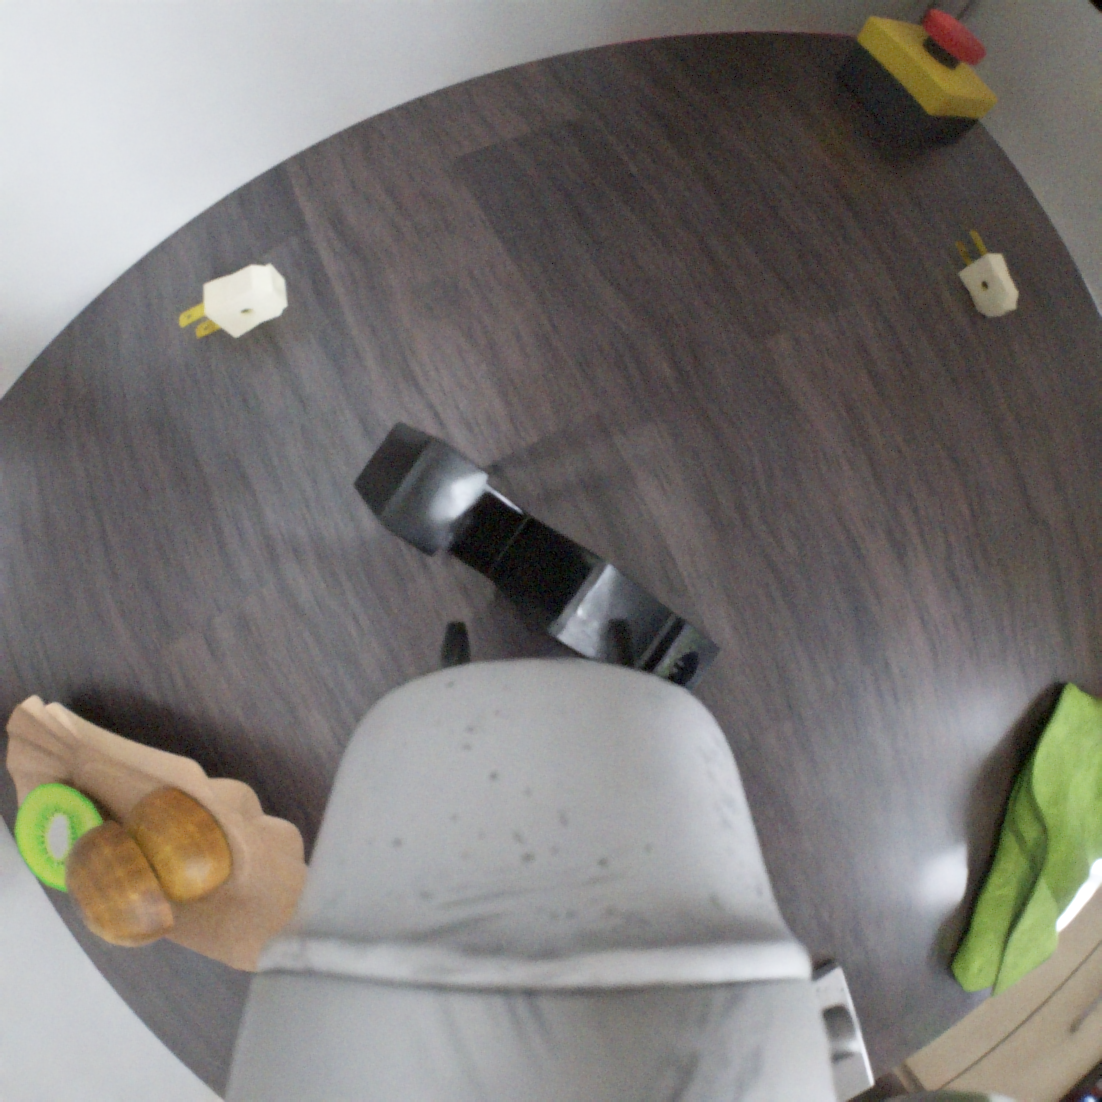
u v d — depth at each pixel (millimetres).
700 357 177
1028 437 179
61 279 148
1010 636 178
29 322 152
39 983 123
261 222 176
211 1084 173
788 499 178
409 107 177
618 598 140
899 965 177
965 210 180
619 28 167
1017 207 180
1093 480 180
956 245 179
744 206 178
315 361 176
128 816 150
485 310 177
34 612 174
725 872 53
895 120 169
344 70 142
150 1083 136
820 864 177
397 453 121
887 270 179
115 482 175
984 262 159
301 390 176
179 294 176
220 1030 174
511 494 177
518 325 177
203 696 175
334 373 176
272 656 176
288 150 172
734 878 53
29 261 124
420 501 109
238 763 175
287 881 166
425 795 60
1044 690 179
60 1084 78
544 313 177
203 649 175
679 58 178
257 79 124
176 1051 173
